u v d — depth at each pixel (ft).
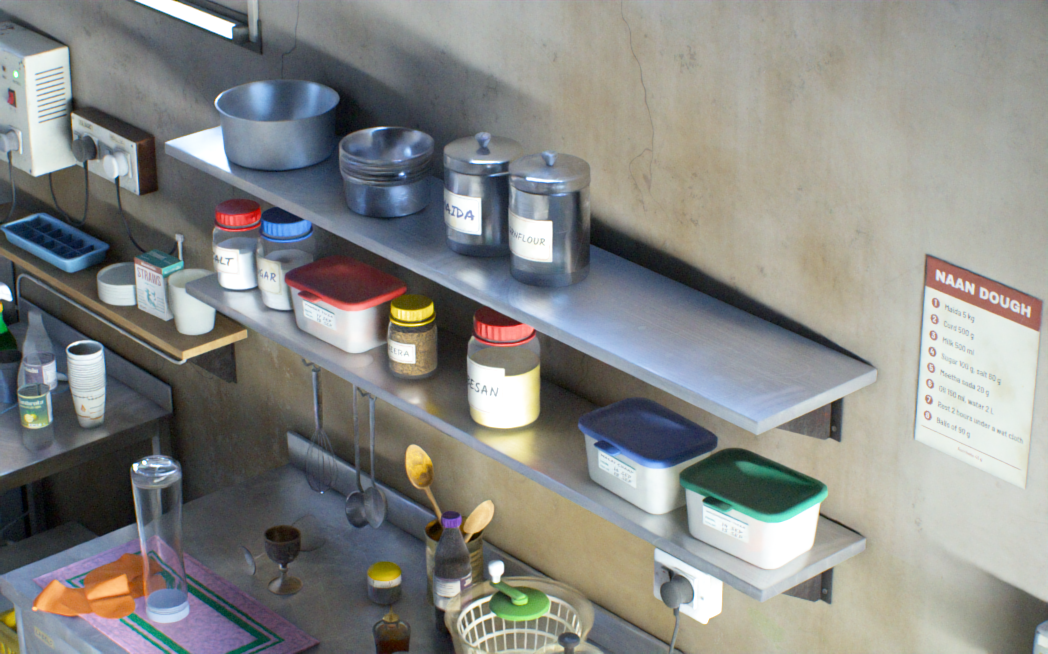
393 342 14.338
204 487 17.805
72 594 15.162
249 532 15.885
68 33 17.429
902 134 11.777
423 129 14.614
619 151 13.360
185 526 15.955
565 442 13.716
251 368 16.842
